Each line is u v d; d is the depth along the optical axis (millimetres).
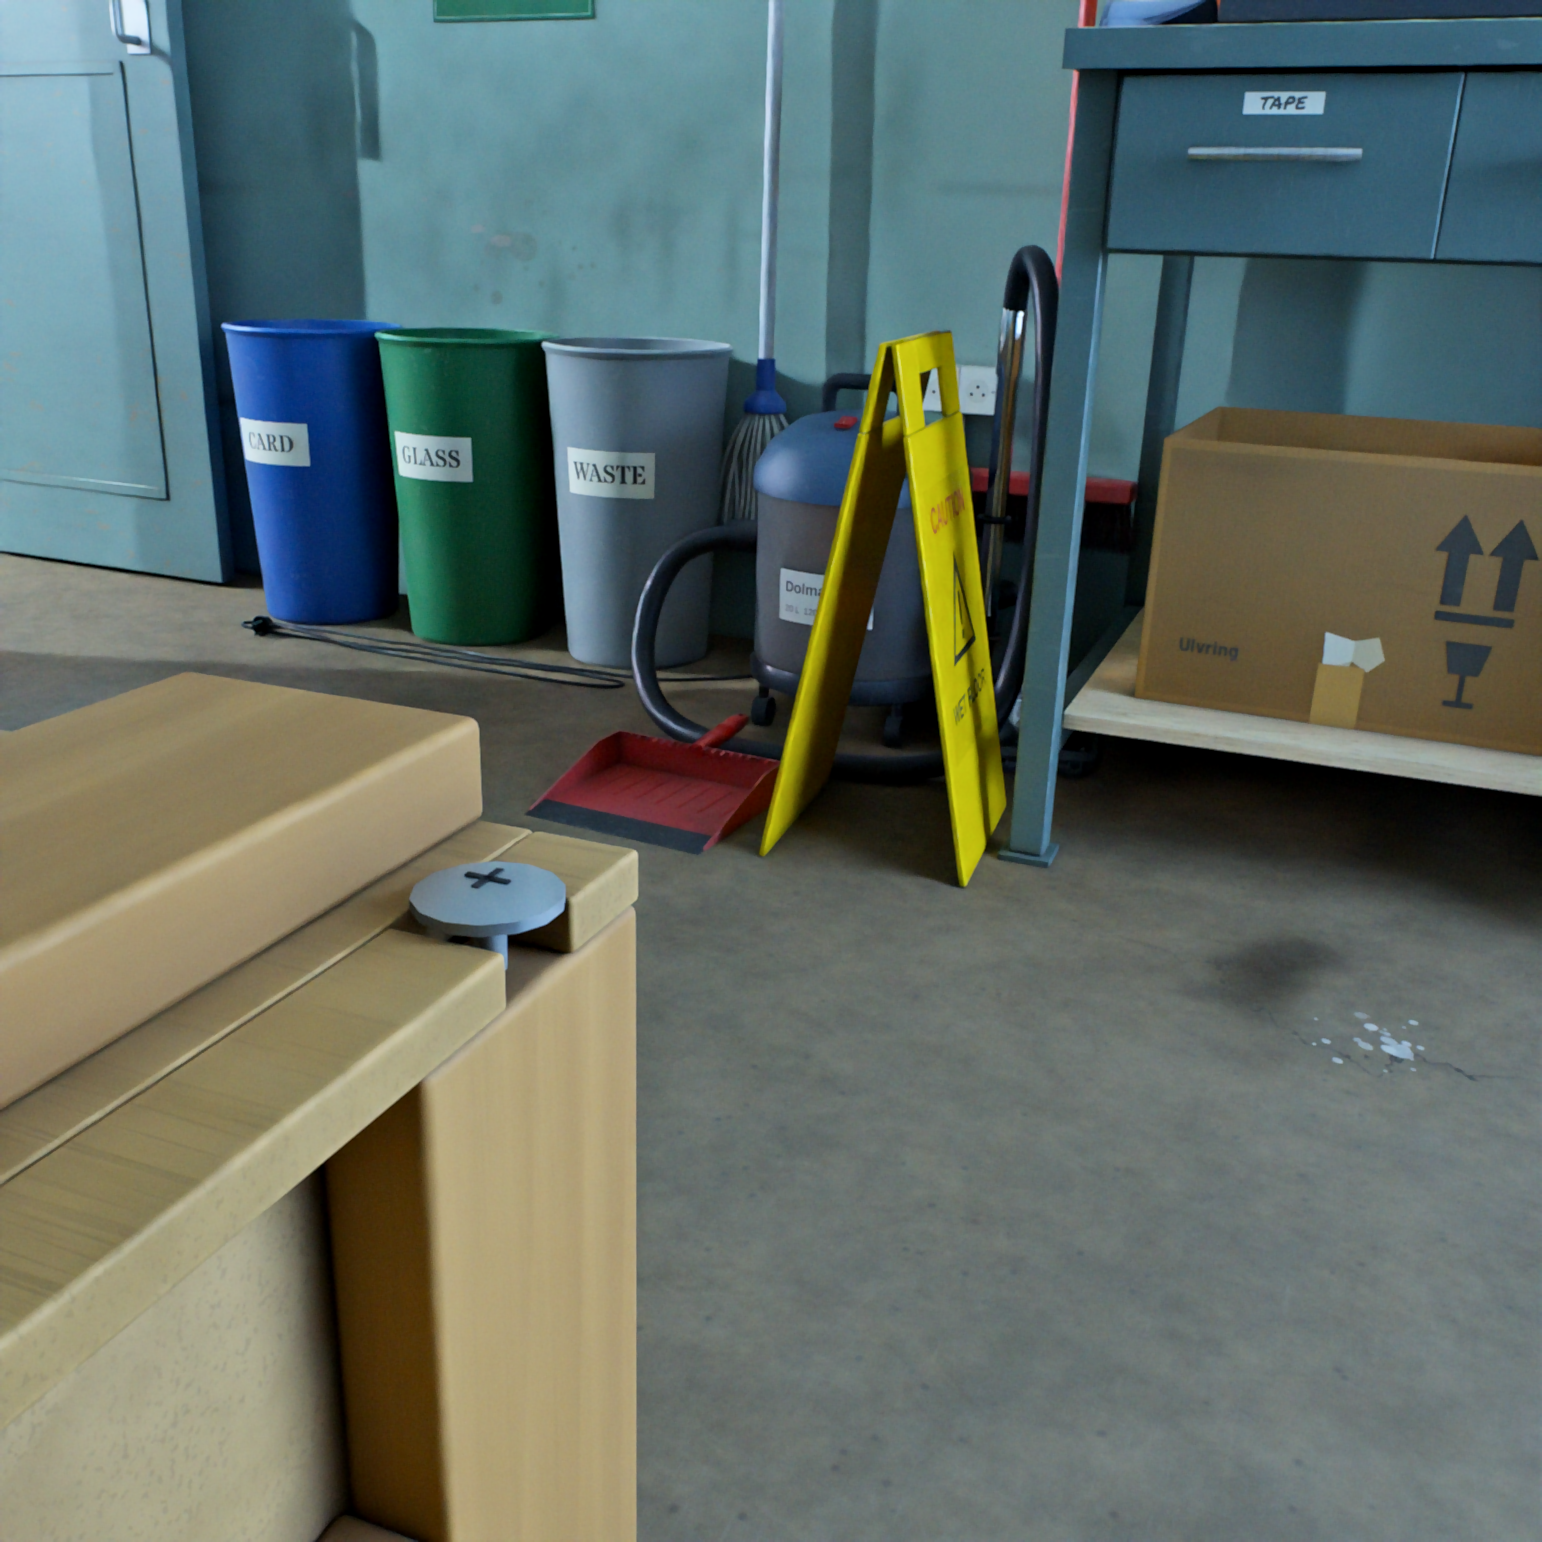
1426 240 1368
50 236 2792
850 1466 870
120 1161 155
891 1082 1266
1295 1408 923
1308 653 1663
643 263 2492
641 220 2470
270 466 2542
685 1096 1236
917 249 2317
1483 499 1545
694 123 2387
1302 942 1543
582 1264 242
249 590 2873
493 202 2560
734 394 2502
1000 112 2211
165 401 2798
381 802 218
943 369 1670
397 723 236
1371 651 1634
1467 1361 966
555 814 1814
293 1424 204
